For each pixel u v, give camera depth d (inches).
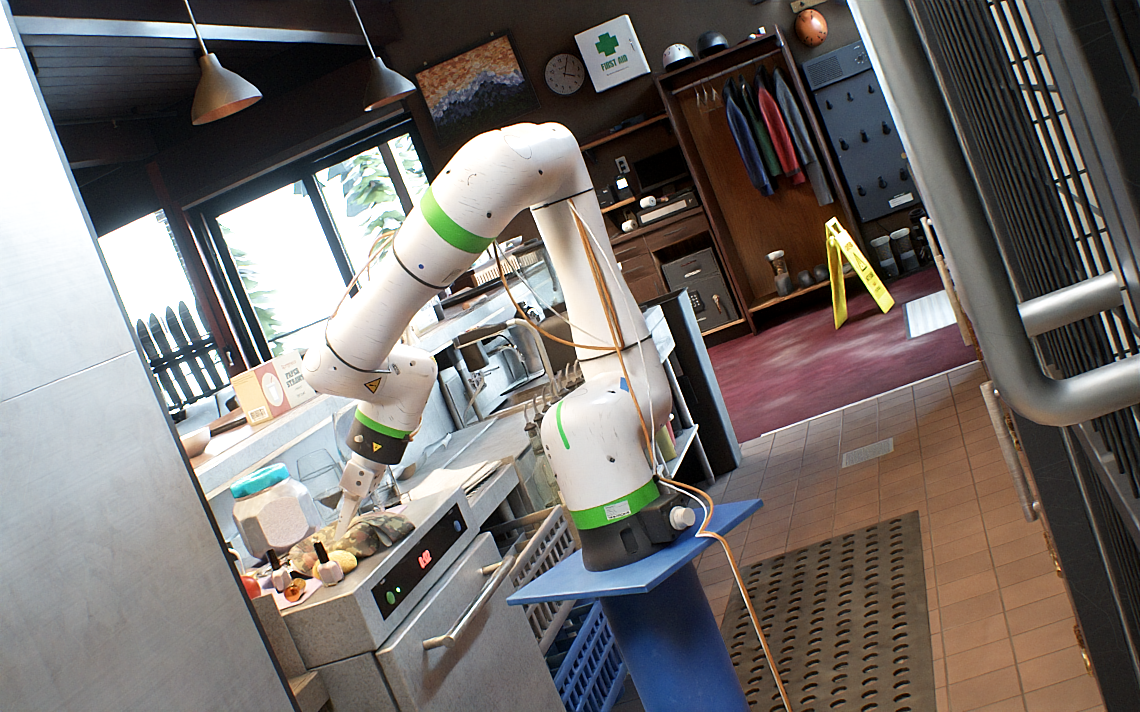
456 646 93.06
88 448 60.16
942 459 185.71
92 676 55.22
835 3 361.10
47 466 57.15
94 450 60.52
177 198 411.08
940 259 147.27
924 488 176.43
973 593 135.85
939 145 13.03
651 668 81.12
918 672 122.27
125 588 59.26
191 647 62.18
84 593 56.60
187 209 415.71
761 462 225.36
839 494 189.52
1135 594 38.90
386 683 84.79
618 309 85.75
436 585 95.49
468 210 78.86
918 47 13.02
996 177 39.44
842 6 363.19
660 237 367.05
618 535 80.11
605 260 85.87
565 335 182.67
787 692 129.97
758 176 355.35
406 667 85.07
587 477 79.86
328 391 87.40
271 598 84.46
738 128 355.13
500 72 386.40
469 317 173.36
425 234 80.35
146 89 370.08
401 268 82.06
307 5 329.20
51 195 63.56
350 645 84.47
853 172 368.32
